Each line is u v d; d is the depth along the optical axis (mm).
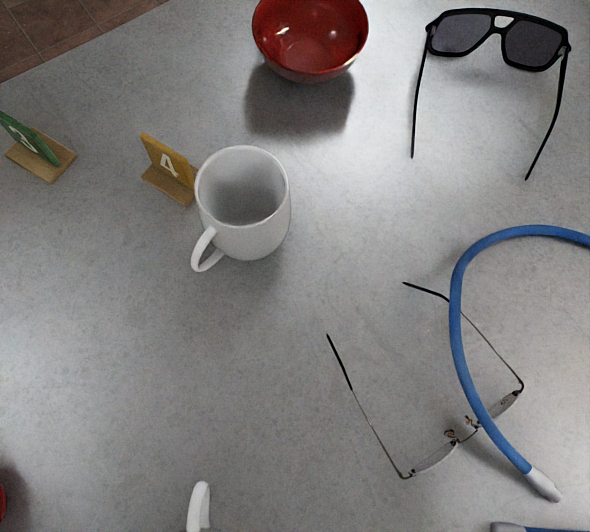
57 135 569
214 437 465
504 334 498
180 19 624
